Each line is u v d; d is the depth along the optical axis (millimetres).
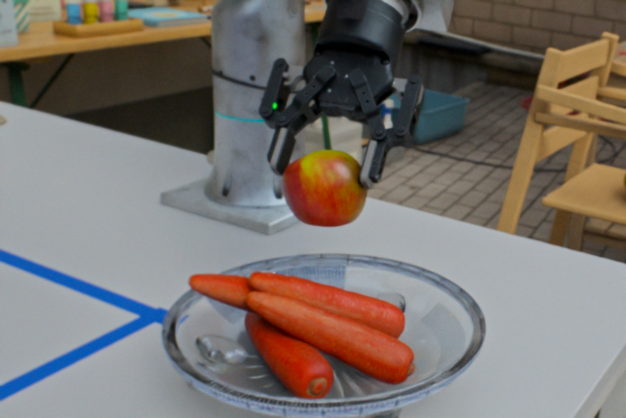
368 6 724
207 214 1134
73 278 935
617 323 942
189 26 2298
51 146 1368
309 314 711
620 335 916
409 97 713
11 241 1013
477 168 3821
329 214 687
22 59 1903
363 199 706
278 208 1145
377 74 725
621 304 989
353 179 693
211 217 1132
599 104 1618
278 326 717
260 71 1091
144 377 763
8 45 1851
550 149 1847
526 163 1750
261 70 1091
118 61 2941
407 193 3415
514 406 769
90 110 2882
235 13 1066
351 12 716
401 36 749
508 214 1794
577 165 2118
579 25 5576
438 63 5802
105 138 1433
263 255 1035
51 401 717
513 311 949
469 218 3203
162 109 3170
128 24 2128
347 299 758
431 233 1149
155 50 3078
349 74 728
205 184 1187
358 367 714
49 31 2059
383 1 731
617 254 2987
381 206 1233
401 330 787
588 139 2079
